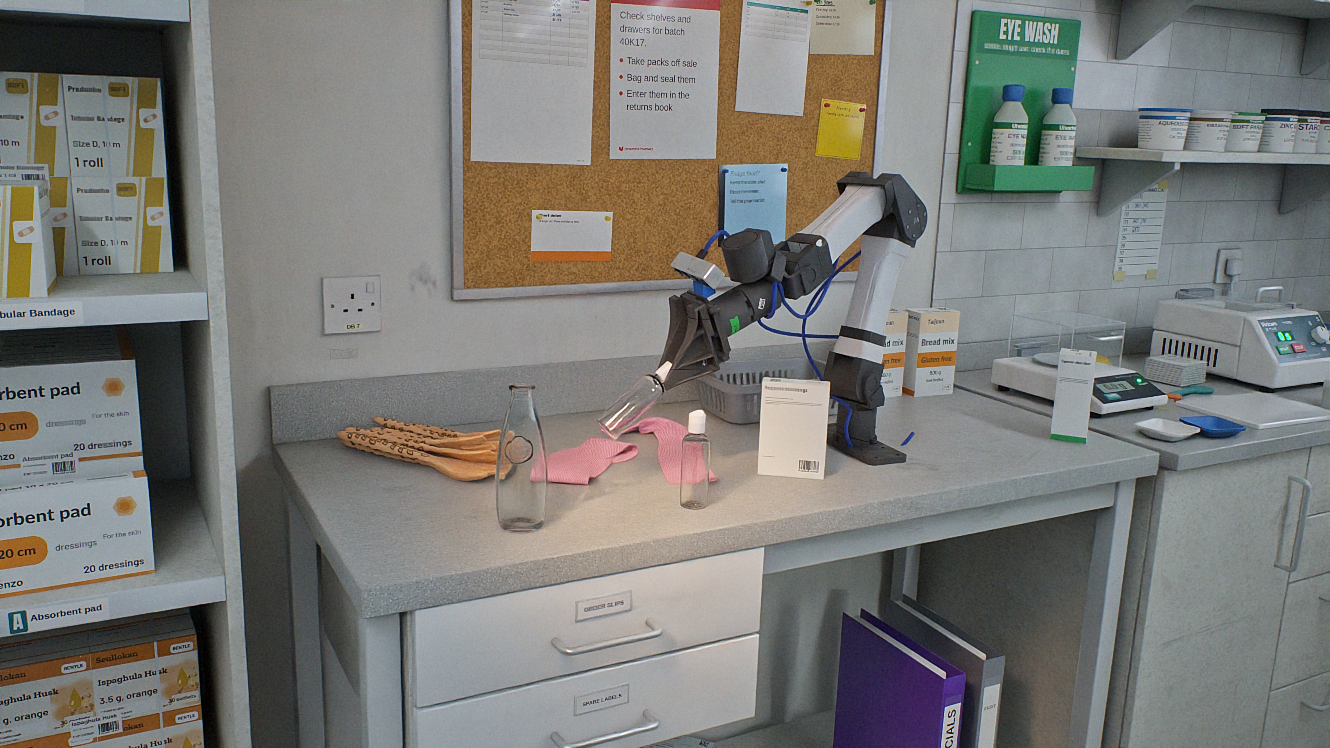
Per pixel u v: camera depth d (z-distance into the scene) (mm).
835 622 2350
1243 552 1972
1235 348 2295
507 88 1751
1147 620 1878
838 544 1556
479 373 1822
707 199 1969
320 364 1714
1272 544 2010
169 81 1444
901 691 1958
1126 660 1916
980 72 2195
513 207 1799
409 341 1774
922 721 1913
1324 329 2311
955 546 2277
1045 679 2086
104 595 1237
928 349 2106
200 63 1169
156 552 1366
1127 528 1847
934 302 2283
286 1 1581
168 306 1206
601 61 1818
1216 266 2691
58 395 1292
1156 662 1916
